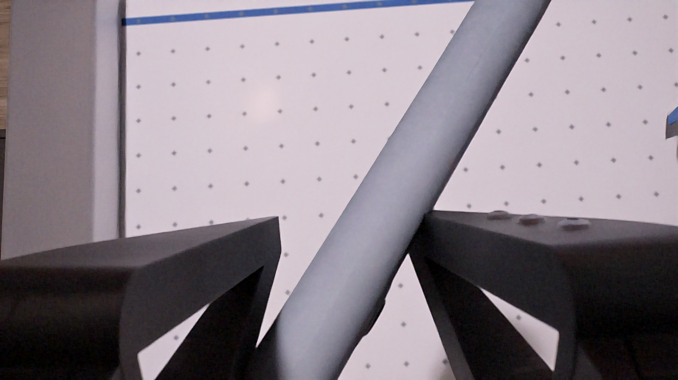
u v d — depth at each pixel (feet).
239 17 1.493
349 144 1.428
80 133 1.301
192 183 1.424
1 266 0.193
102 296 0.179
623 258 0.183
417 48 1.464
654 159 1.398
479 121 0.400
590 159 1.403
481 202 1.394
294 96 1.453
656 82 1.430
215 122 1.449
